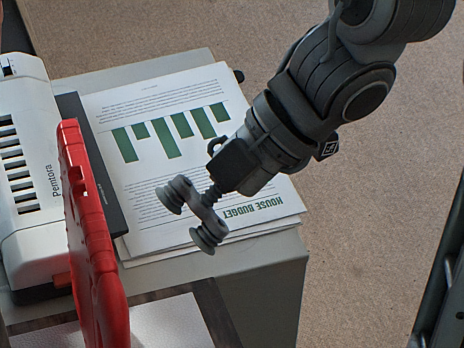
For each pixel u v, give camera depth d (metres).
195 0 2.821
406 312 2.249
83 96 1.571
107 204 1.417
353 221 2.390
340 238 2.366
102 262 1.032
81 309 1.252
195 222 1.430
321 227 2.385
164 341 1.307
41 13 2.825
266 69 2.667
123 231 1.392
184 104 1.551
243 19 2.771
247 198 1.448
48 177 1.393
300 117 1.023
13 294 1.354
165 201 1.104
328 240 2.364
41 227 1.347
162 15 2.796
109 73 1.605
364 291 2.284
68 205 1.164
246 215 1.432
